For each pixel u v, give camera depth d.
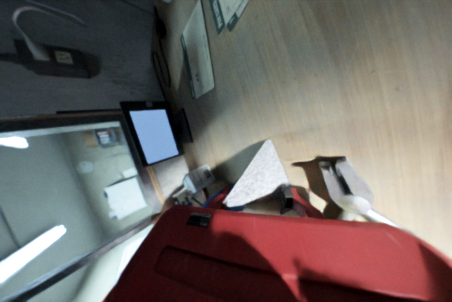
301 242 0.063
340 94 0.089
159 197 0.388
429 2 0.051
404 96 0.066
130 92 0.387
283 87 0.121
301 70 0.104
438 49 0.053
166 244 0.075
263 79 0.134
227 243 0.070
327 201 0.120
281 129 0.137
